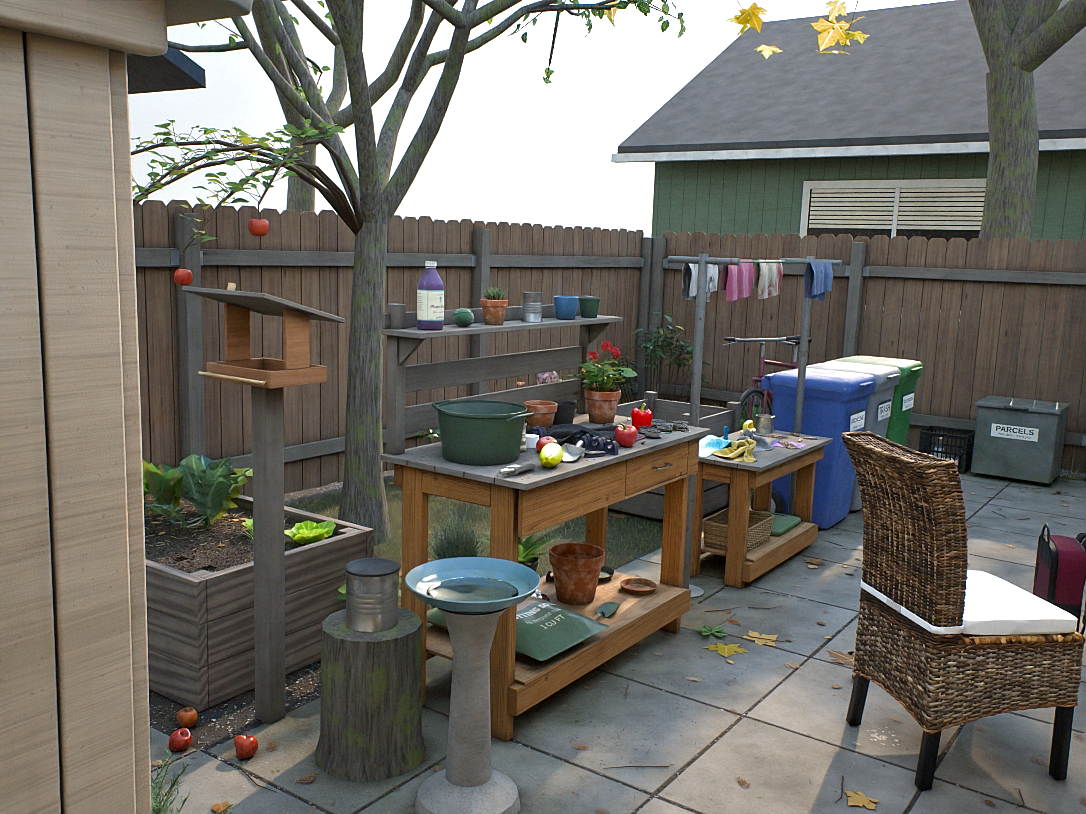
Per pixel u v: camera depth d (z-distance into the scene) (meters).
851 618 4.356
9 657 0.738
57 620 0.767
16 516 0.729
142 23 0.745
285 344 2.973
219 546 3.767
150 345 5.109
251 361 3.221
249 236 5.525
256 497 3.148
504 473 3.018
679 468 3.866
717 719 3.376
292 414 5.929
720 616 4.313
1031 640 2.974
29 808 0.766
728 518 4.675
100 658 0.798
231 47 4.902
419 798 2.768
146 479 4.130
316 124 5.016
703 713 3.415
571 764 3.058
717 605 4.451
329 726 2.956
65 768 0.786
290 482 5.980
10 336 0.710
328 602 3.733
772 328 8.568
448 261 6.851
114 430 0.783
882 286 8.001
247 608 3.426
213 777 2.923
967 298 7.649
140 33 0.745
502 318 3.536
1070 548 4.059
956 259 7.661
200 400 5.284
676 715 3.394
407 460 3.238
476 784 2.745
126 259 0.782
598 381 3.997
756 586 4.723
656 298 9.076
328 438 6.189
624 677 3.682
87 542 0.776
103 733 0.808
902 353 7.969
